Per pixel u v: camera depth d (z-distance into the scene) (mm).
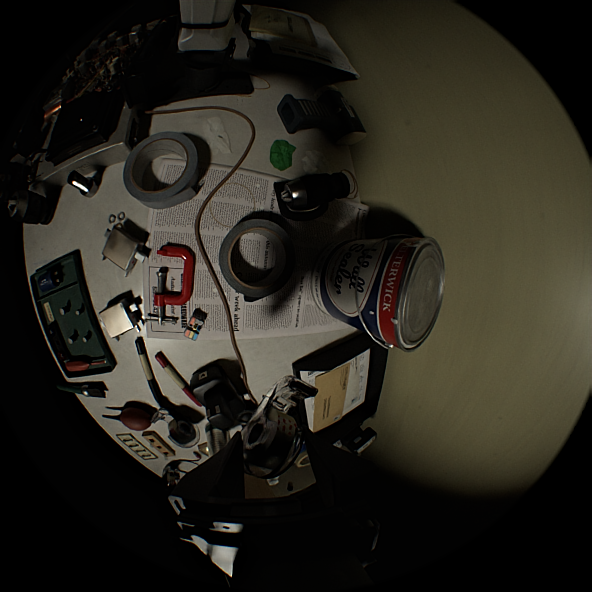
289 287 326
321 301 326
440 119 163
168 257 231
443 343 277
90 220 158
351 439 412
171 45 110
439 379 283
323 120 264
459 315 242
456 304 246
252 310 301
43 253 105
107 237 168
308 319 353
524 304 119
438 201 238
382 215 363
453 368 252
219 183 245
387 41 121
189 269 239
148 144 154
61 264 132
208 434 251
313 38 161
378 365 437
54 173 72
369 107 273
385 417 460
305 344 358
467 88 83
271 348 325
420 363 335
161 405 235
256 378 319
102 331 183
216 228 259
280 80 252
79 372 147
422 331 228
